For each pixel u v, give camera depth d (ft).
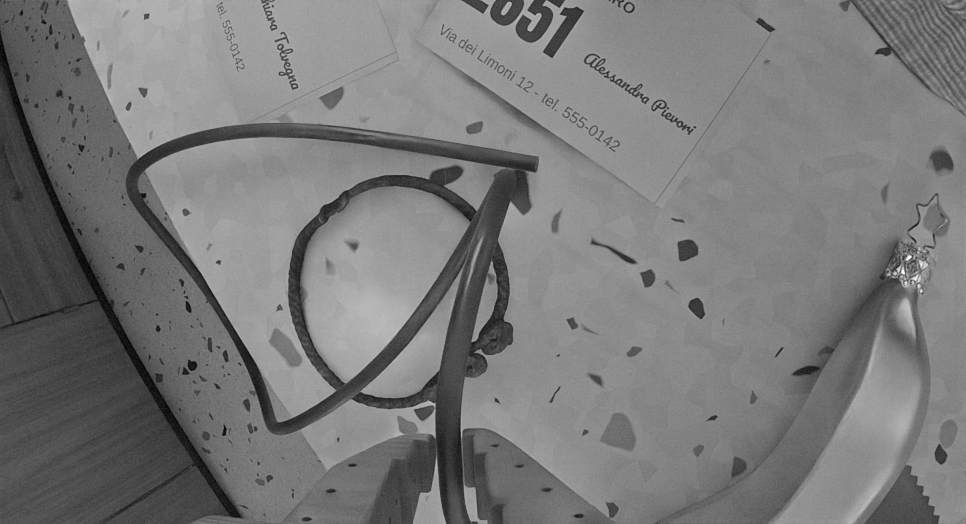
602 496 0.722
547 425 0.727
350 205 0.749
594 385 0.710
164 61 0.786
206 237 0.797
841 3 0.608
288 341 0.787
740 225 0.658
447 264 0.711
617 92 0.664
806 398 0.661
